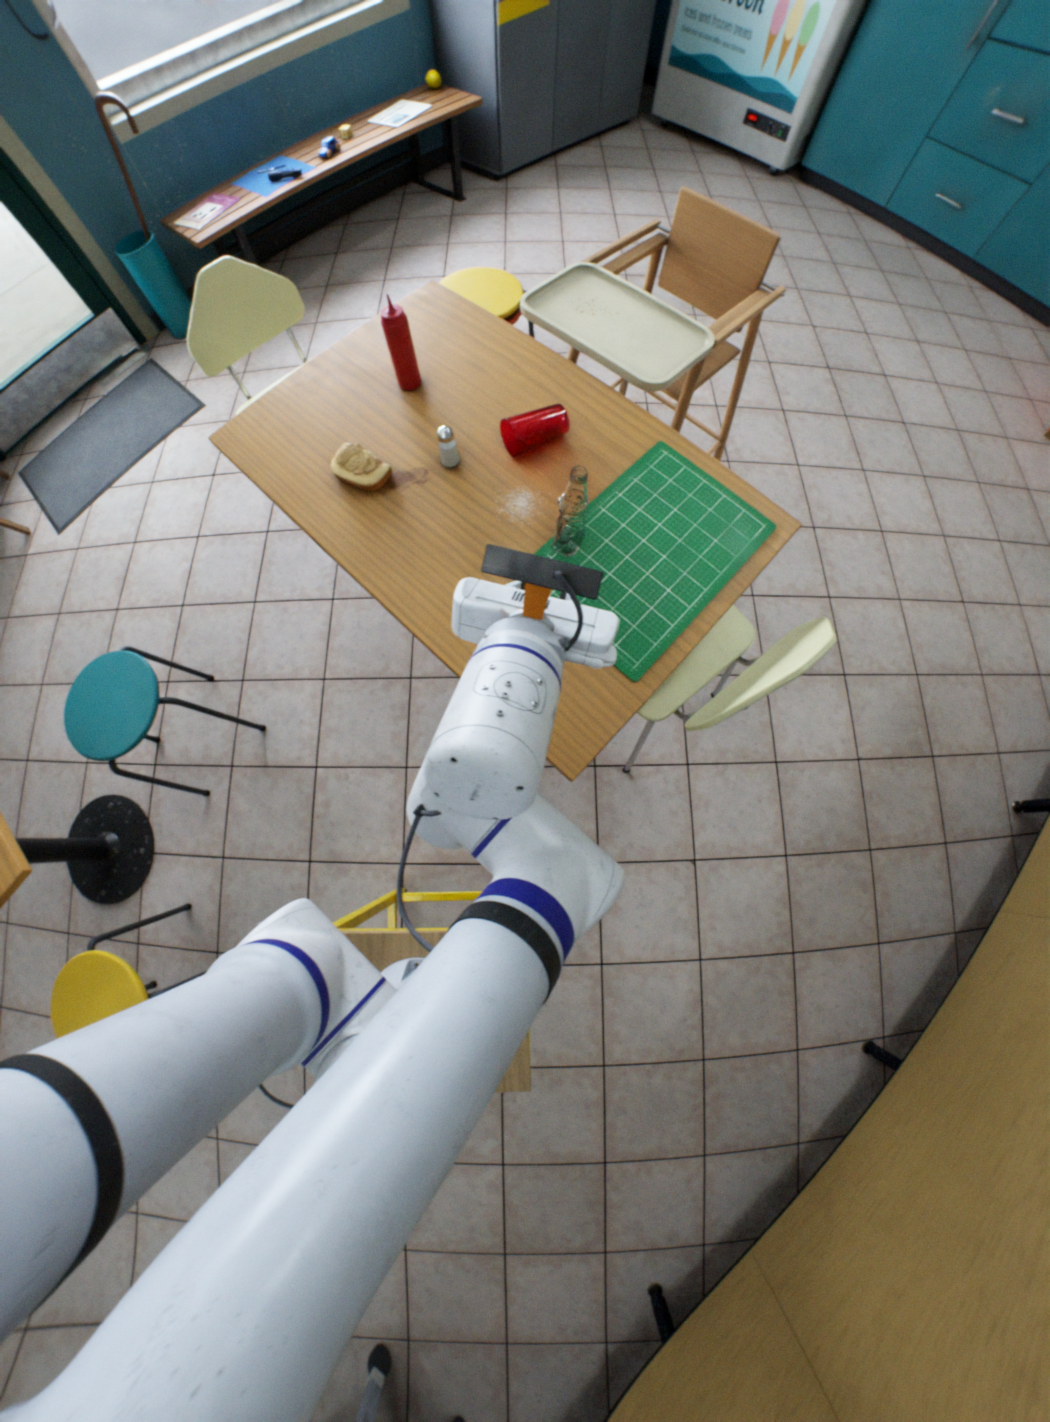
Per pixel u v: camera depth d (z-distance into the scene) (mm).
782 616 1645
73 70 1288
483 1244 1156
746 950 1373
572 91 2129
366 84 1843
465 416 964
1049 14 1547
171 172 1613
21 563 1736
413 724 1554
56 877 1420
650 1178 1206
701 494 909
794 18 1820
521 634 467
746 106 2170
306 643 1627
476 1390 1041
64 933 1374
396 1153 218
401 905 485
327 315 2053
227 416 1899
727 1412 753
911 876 1417
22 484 1847
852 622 1640
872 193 2192
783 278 2129
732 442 1839
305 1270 162
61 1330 1074
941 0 1641
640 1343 1071
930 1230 739
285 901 1415
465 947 347
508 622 488
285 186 1700
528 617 530
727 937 1384
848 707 1561
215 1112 324
